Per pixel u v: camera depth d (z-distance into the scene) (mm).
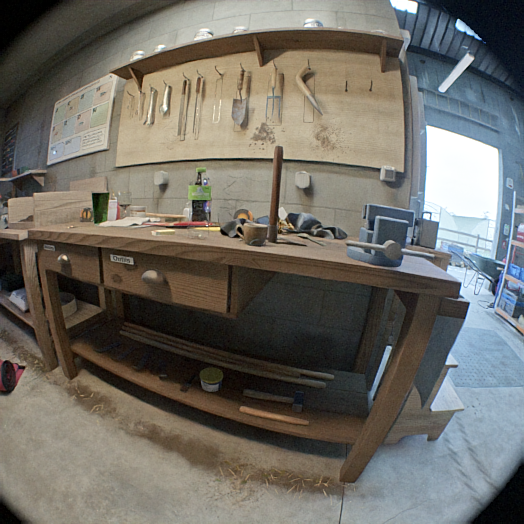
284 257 588
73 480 618
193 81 1155
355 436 804
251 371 1185
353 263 544
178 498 679
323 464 866
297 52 953
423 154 1008
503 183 3038
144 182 1433
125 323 1527
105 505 565
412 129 932
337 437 808
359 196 1091
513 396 966
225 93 1127
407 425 884
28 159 1833
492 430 784
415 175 1004
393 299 1178
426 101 3243
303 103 1031
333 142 1043
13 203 1161
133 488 679
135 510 585
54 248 904
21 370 1126
